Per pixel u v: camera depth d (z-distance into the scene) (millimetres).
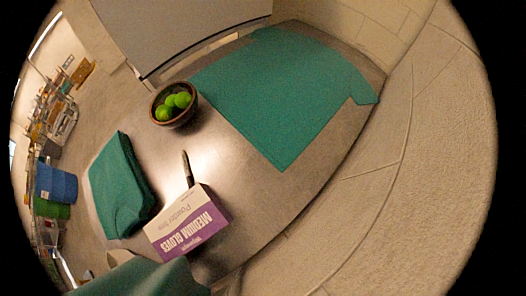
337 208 227
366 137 365
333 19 574
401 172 125
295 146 399
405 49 351
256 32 643
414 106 165
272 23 932
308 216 314
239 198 359
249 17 613
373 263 70
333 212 228
